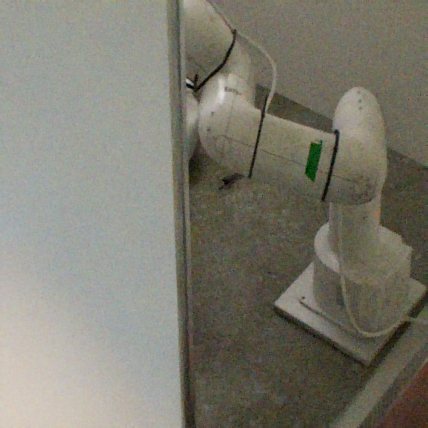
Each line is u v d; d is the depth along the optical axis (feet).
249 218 6.647
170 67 3.744
